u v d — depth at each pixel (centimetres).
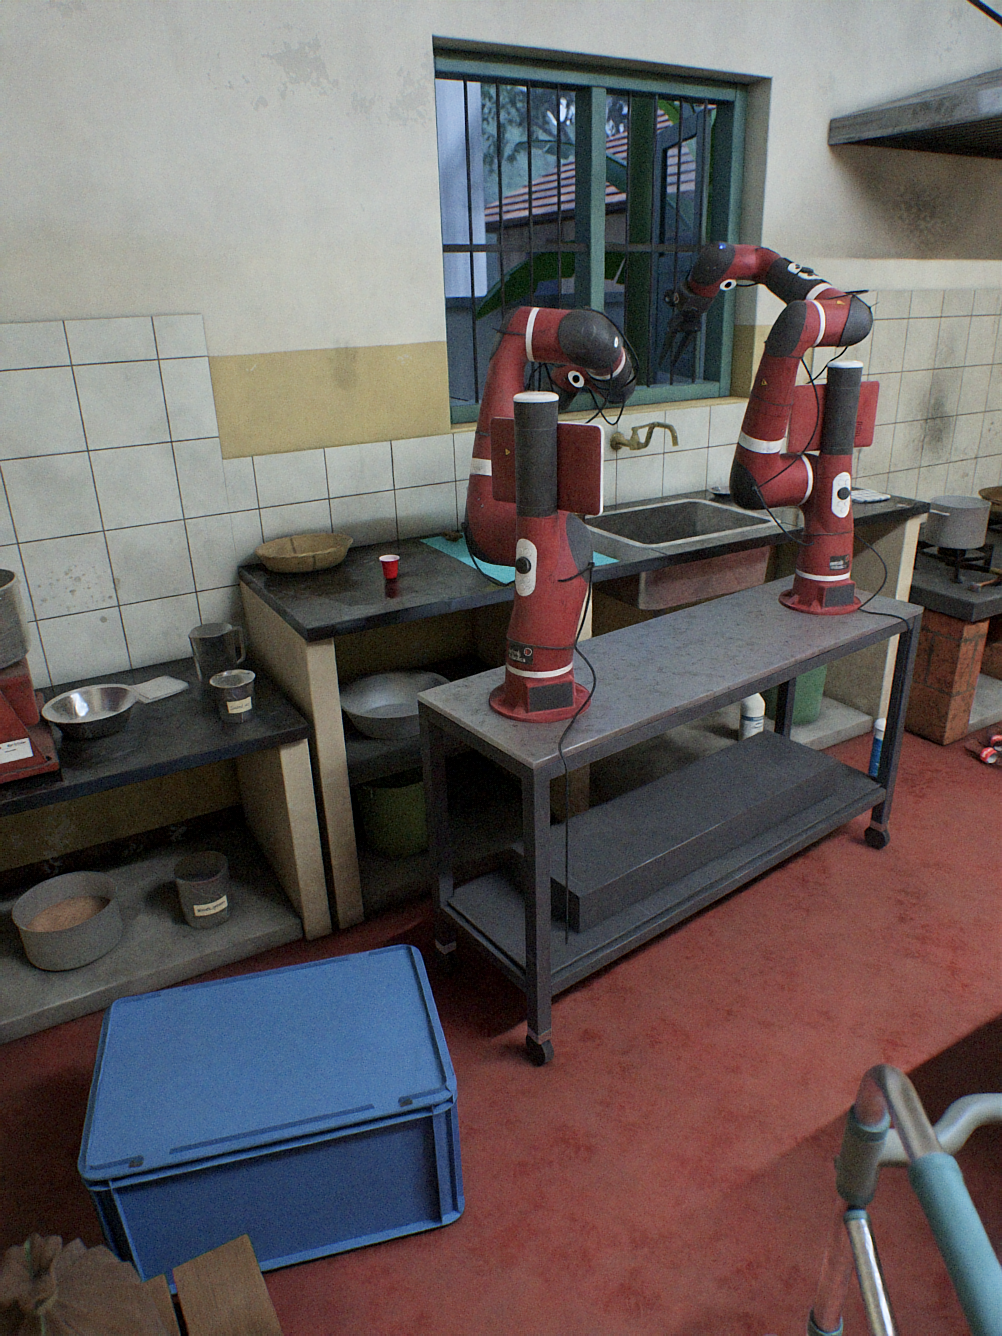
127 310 211.9
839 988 208.8
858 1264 98.2
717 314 316.1
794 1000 205.8
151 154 203.6
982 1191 159.7
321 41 213.1
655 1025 200.2
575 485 163.9
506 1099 182.8
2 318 199.7
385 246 237.3
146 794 254.2
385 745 236.1
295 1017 162.5
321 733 211.5
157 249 210.8
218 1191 141.9
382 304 242.1
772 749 251.0
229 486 236.8
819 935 226.2
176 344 218.9
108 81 194.6
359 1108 142.8
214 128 208.2
